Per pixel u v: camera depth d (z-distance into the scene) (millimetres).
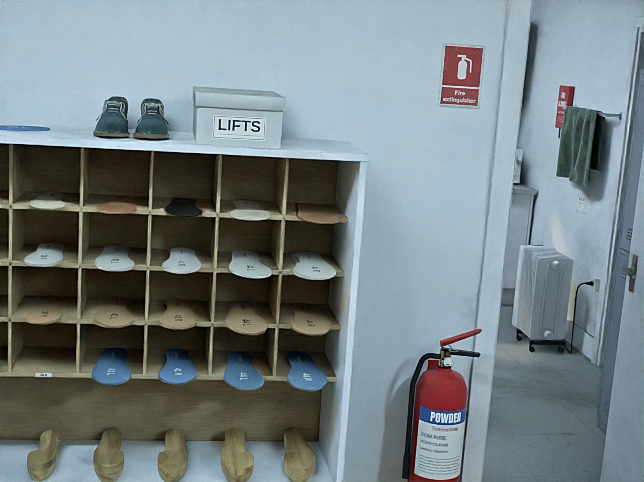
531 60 7423
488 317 2848
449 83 2706
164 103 2610
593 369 6022
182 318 2477
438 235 2792
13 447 2649
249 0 2589
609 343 4940
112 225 2624
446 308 2839
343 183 2587
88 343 2677
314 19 2623
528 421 5076
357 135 2701
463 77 2709
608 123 6086
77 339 2457
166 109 2613
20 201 2410
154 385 2728
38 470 2443
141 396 2729
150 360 2608
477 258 2823
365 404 2862
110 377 2429
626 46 5885
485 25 2692
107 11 2543
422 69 2691
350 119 2690
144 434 2752
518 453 4653
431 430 2733
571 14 6713
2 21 2511
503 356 6159
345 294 2500
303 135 2680
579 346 6355
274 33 2615
